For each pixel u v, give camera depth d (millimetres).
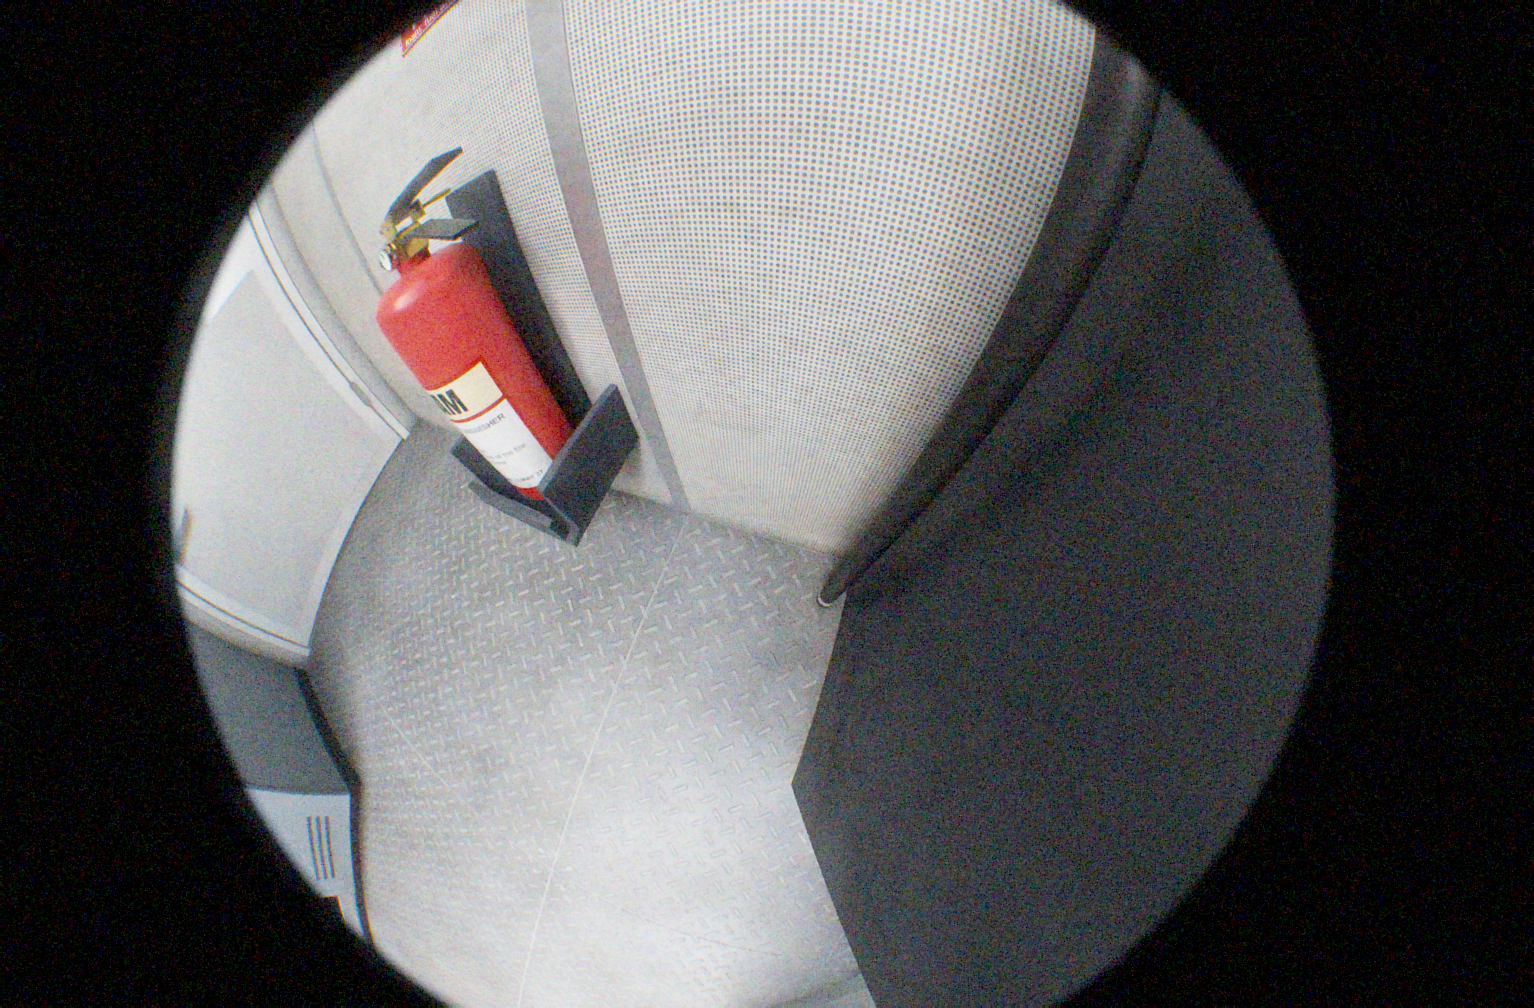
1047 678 82
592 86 82
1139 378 61
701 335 258
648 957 196
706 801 374
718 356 274
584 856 304
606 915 242
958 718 127
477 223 116
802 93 85
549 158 129
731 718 440
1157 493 53
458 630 477
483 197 144
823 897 281
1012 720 90
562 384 357
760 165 129
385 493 633
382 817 209
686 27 51
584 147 124
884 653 268
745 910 271
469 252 155
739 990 157
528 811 331
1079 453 96
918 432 270
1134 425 64
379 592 491
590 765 390
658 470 500
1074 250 56
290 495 318
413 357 162
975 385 126
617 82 82
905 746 163
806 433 324
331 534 485
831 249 166
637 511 606
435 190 133
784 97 89
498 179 139
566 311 267
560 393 376
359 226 137
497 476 396
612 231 185
